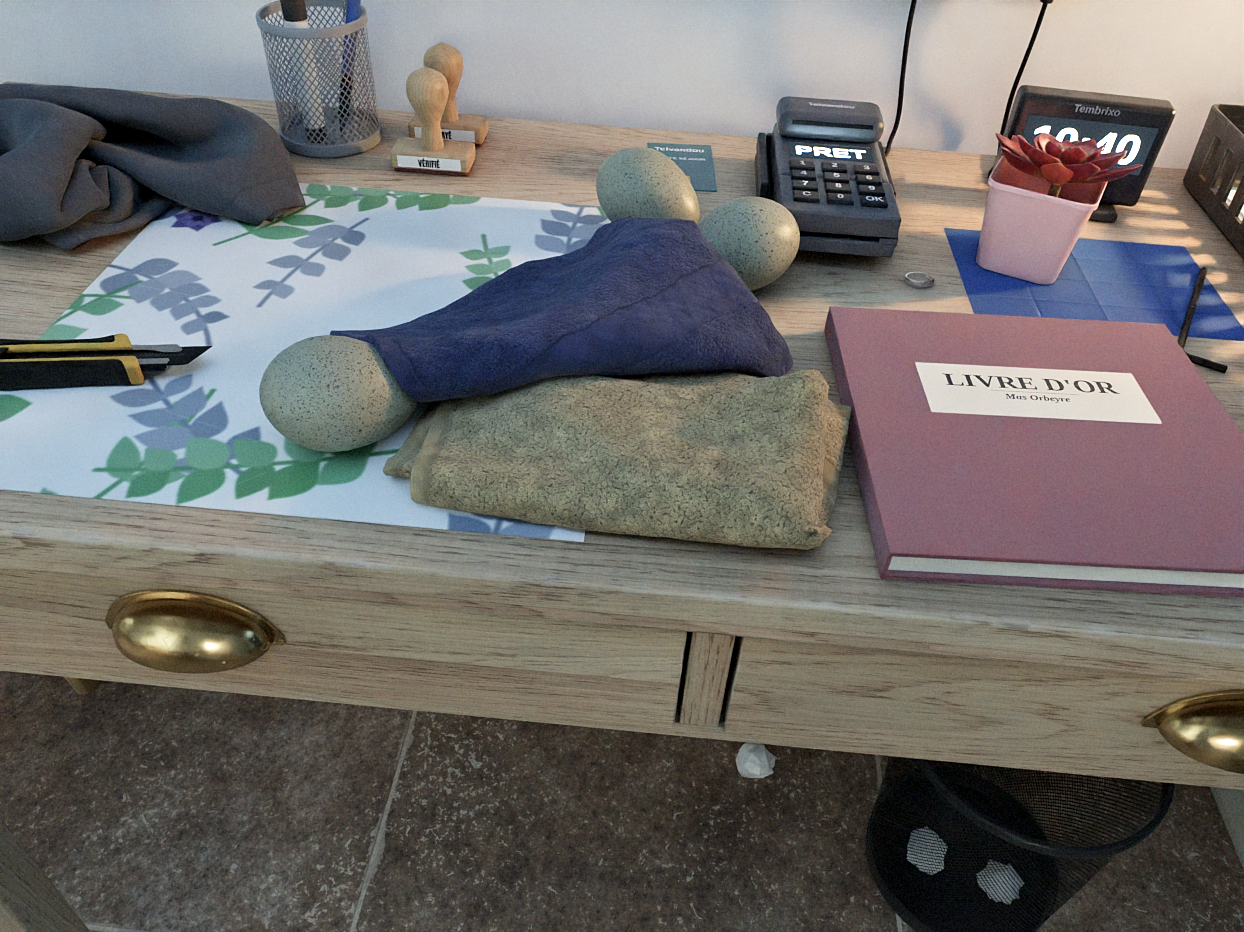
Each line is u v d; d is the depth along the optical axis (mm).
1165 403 530
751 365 519
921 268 668
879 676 520
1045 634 435
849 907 1092
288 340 570
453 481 457
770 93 818
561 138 806
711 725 575
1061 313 630
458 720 1253
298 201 684
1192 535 452
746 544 449
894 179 773
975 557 436
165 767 1185
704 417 480
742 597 437
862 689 529
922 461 484
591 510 450
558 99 837
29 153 609
